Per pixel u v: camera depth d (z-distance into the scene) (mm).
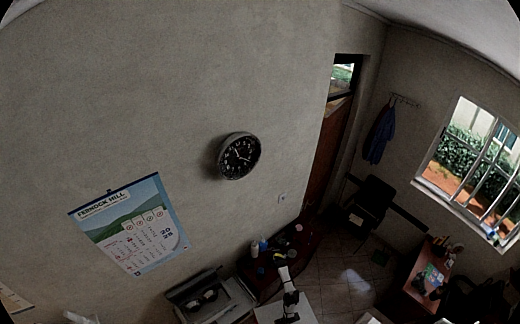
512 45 215
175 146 726
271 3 641
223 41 625
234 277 1691
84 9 288
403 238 2304
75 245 580
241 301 1510
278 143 1150
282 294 2154
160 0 418
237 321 1630
